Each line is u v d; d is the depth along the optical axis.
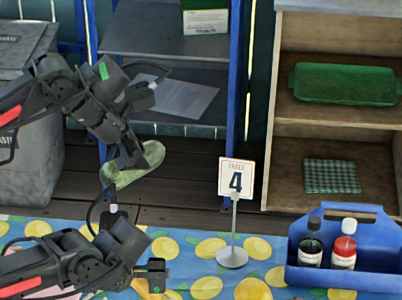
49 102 1.302
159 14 2.867
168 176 3.212
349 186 3.015
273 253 1.744
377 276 1.620
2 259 1.102
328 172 3.084
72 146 3.363
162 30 2.776
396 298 1.644
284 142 3.244
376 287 1.642
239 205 3.073
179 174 3.222
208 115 2.864
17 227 1.804
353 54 2.994
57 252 1.119
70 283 1.153
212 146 3.365
